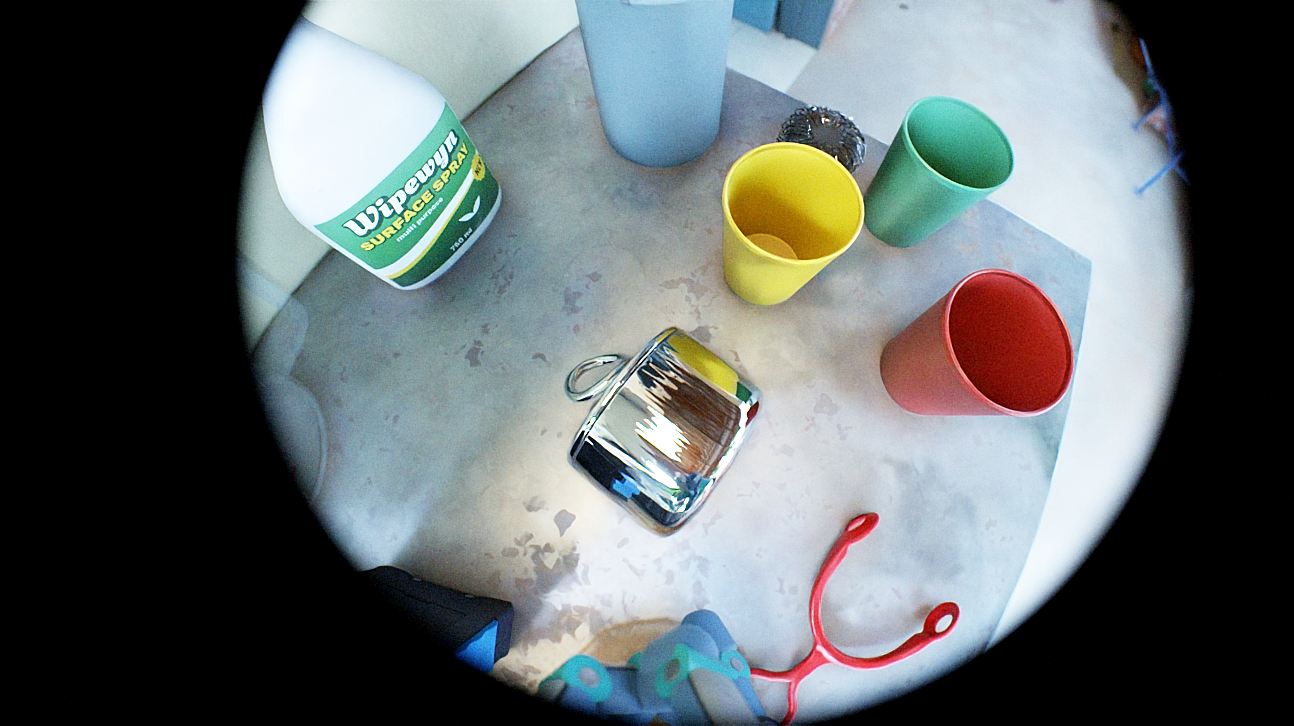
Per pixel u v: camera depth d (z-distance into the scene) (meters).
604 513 0.231
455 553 0.213
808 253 0.288
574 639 0.200
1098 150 1.506
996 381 0.238
